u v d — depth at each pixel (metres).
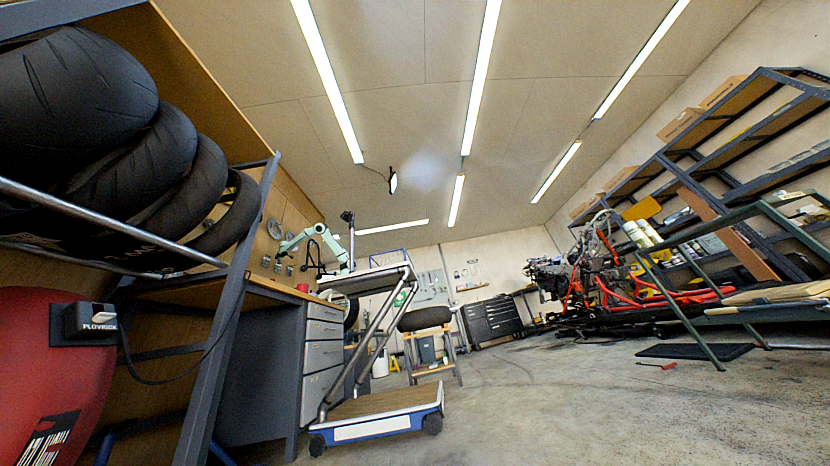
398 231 3.953
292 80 1.452
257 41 1.210
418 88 1.716
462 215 3.912
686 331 1.320
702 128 1.848
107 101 0.389
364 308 4.069
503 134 2.358
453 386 1.579
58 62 0.331
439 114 1.981
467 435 0.799
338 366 1.465
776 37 1.454
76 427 0.280
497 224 4.603
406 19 1.285
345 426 0.875
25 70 0.301
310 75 1.452
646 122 2.526
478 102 1.890
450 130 2.176
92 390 0.308
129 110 0.430
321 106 1.671
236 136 0.956
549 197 3.969
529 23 1.422
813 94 1.140
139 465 0.676
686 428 0.514
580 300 2.313
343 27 1.253
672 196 2.392
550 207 4.387
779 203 0.619
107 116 0.393
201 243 0.668
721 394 0.602
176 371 0.866
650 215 2.267
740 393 0.578
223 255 1.226
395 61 1.497
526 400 0.995
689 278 2.356
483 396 1.205
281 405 0.971
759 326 1.021
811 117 1.383
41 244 0.561
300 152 2.014
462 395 1.315
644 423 0.585
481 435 0.774
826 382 0.505
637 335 1.596
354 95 1.656
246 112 1.563
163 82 0.703
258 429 0.915
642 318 1.493
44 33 0.417
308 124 1.782
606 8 1.401
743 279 1.633
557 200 4.156
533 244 4.861
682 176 1.913
